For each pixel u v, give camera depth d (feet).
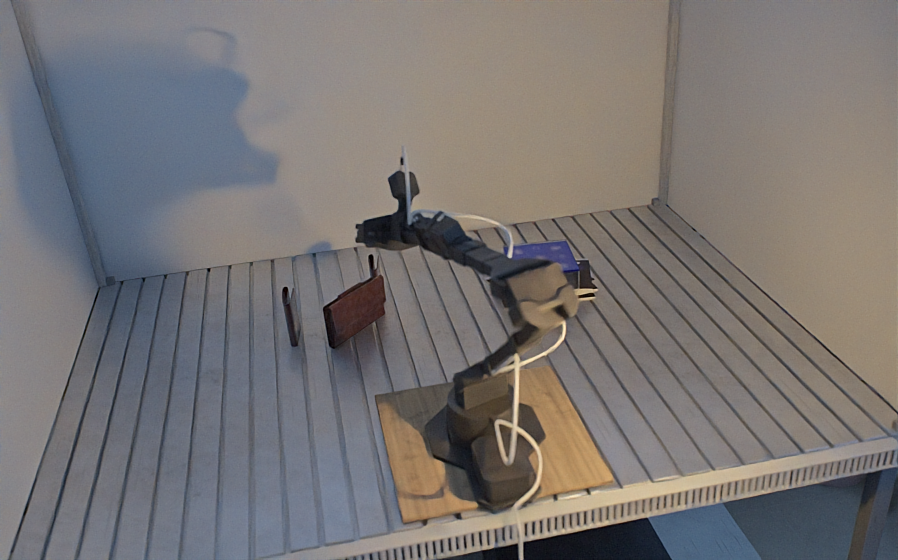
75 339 6.277
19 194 5.563
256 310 6.637
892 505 8.492
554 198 7.684
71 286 6.388
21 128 5.815
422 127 7.125
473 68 6.974
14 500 4.689
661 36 7.164
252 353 6.168
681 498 4.653
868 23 4.788
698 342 5.847
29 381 5.205
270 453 5.102
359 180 7.235
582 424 5.105
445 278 6.896
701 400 5.281
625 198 7.830
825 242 5.521
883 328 5.080
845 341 5.476
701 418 5.128
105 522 4.676
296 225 7.314
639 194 7.839
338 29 6.617
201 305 6.765
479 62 6.960
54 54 6.299
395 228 5.041
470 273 6.944
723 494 4.704
